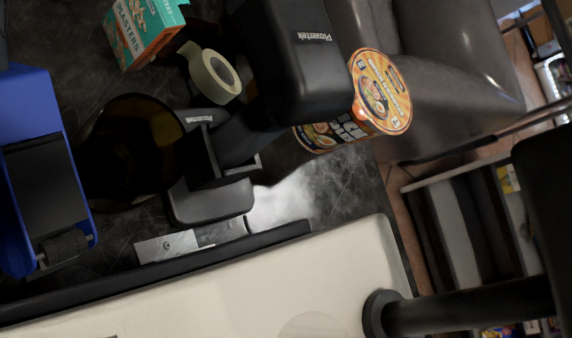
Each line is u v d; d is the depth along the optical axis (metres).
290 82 0.353
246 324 0.253
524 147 0.219
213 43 0.563
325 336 0.281
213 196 0.485
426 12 1.481
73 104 0.441
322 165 0.609
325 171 0.610
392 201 2.055
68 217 0.294
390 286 0.325
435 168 2.317
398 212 2.059
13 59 0.416
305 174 0.588
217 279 0.251
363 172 0.651
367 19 1.009
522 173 0.220
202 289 0.249
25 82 0.287
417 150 1.485
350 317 0.296
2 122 0.275
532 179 0.217
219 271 0.255
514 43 3.455
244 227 0.516
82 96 0.449
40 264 0.296
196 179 0.457
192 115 0.498
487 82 1.334
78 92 0.447
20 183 0.277
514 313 0.237
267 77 0.367
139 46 0.449
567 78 3.449
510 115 1.352
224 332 0.246
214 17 0.575
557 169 0.208
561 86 3.524
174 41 0.531
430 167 2.294
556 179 0.209
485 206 2.175
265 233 0.392
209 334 0.245
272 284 0.270
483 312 0.249
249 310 0.257
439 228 1.958
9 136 0.276
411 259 2.025
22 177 0.279
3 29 0.300
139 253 0.437
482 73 1.402
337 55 0.383
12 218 0.282
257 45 0.370
